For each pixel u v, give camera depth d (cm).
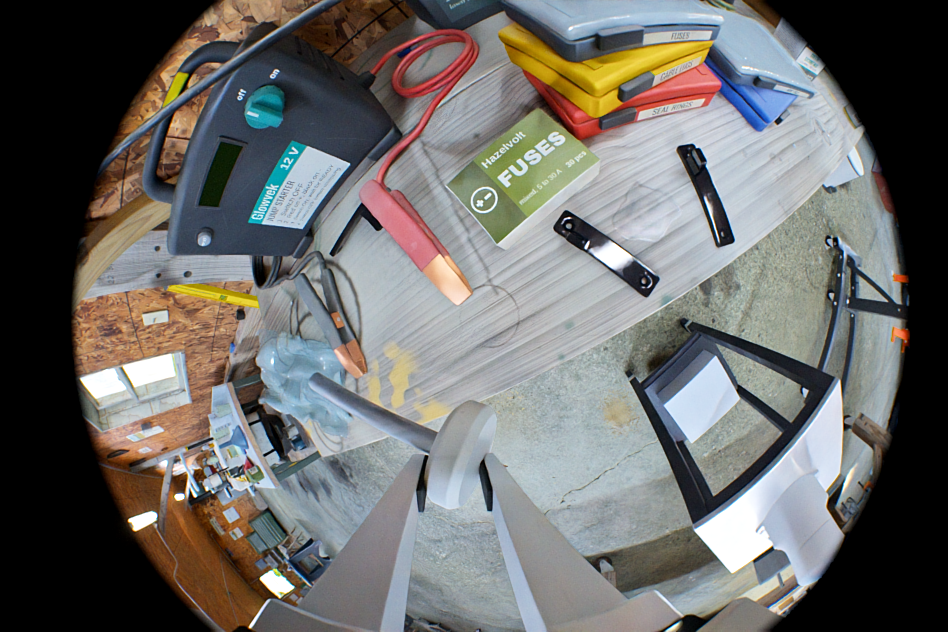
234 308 66.2
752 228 14.4
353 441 33.0
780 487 16.9
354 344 29.1
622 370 107.1
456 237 23.7
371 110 18.7
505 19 17.9
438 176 23.6
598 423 113.1
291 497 279.1
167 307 34.5
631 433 108.1
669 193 17.1
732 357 87.2
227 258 41.9
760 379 80.9
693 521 25.3
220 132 8.4
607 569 103.9
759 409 52.3
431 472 7.5
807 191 9.8
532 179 18.0
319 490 221.4
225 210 15.2
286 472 88.8
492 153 18.7
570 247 20.6
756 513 18.6
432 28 21.0
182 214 10.4
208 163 9.5
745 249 15.0
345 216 28.2
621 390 108.1
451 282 22.1
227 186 13.3
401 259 26.0
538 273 21.8
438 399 26.6
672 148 16.1
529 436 125.3
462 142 22.3
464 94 21.4
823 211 46.9
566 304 21.3
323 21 14.2
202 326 56.3
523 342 22.9
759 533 16.9
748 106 9.8
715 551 21.4
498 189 18.9
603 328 20.5
